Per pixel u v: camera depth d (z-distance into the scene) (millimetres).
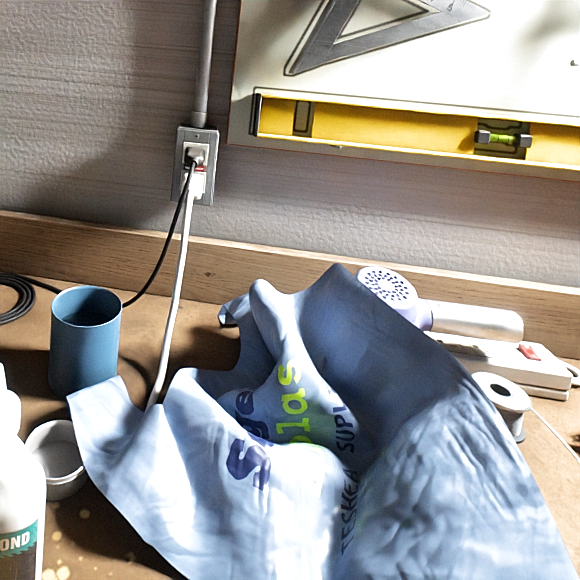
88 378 479
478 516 327
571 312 606
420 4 604
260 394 442
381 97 624
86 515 372
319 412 431
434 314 540
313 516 370
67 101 707
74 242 695
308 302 566
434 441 370
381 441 431
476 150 615
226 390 503
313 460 398
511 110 603
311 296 570
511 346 575
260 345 540
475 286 619
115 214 718
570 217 625
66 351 477
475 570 308
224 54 665
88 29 689
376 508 356
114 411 444
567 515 403
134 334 595
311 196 671
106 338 481
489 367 543
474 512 329
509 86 600
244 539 343
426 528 330
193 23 666
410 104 620
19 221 704
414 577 313
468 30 599
